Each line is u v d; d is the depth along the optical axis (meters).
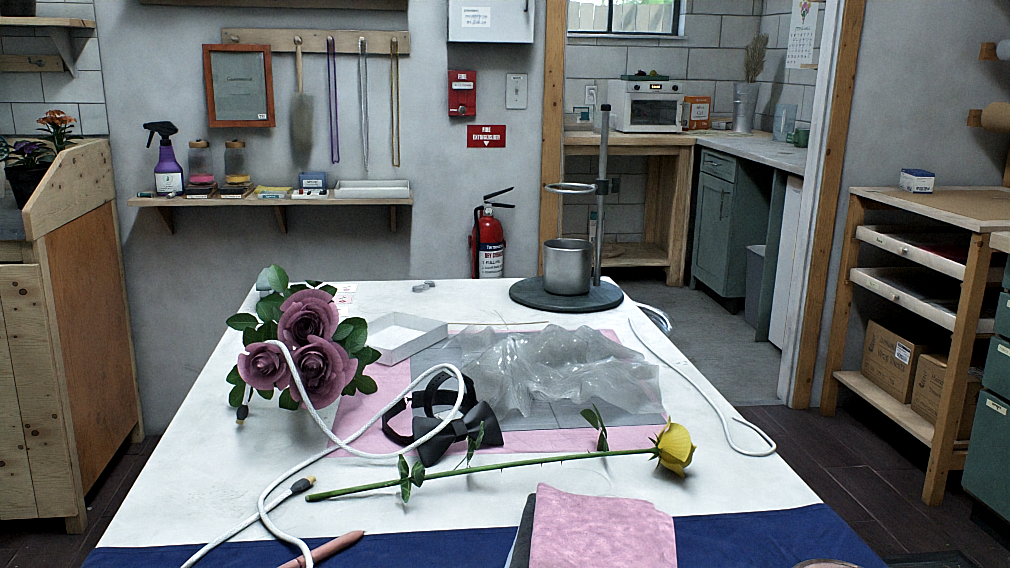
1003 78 2.868
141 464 2.637
